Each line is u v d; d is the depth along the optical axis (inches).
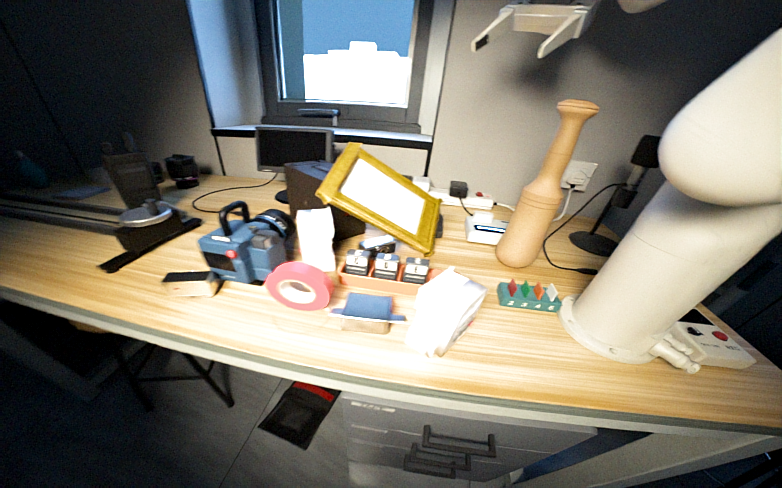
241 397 36.79
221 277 13.05
